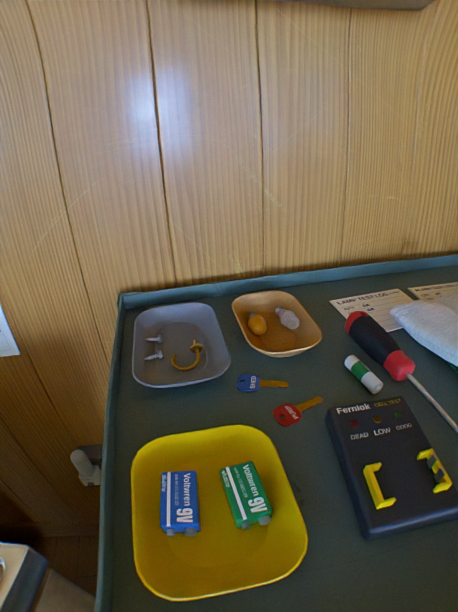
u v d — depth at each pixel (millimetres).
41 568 172
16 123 328
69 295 462
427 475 183
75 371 533
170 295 456
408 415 234
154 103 355
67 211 404
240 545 175
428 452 192
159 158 392
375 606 138
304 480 219
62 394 553
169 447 244
